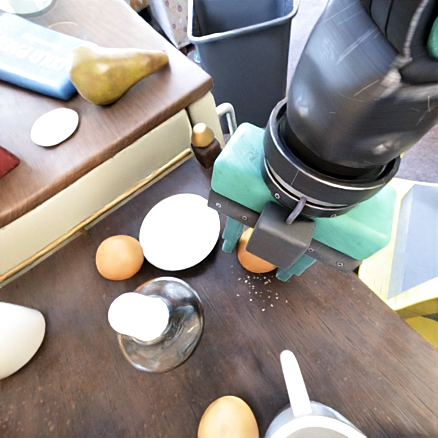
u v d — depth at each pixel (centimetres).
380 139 10.8
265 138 14.0
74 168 33.2
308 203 13.9
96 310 31.2
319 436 22.3
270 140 13.2
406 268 76.0
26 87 40.4
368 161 11.4
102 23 45.7
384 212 15.7
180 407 25.5
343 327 25.7
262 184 15.6
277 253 16.3
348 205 14.3
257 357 26.0
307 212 14.4
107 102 35.2
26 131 37.7
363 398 23.3
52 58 39.7
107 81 32.9
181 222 33.6
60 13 48.0
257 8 114.5
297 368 17.9
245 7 114.0
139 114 35.1
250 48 102.3
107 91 33.5
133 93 37.1
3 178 34.5
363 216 15.3
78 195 36.3
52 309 32.3
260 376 25.3
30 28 42.7
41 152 35.5
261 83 116.2
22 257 38.1
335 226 15.4
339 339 25.4
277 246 15.7
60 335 30.8
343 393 23.7
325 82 10.3
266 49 102.9
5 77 40.8
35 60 39.9
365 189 12.2
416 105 9.7
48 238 38.3
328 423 15.3
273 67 109.6
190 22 103.3
